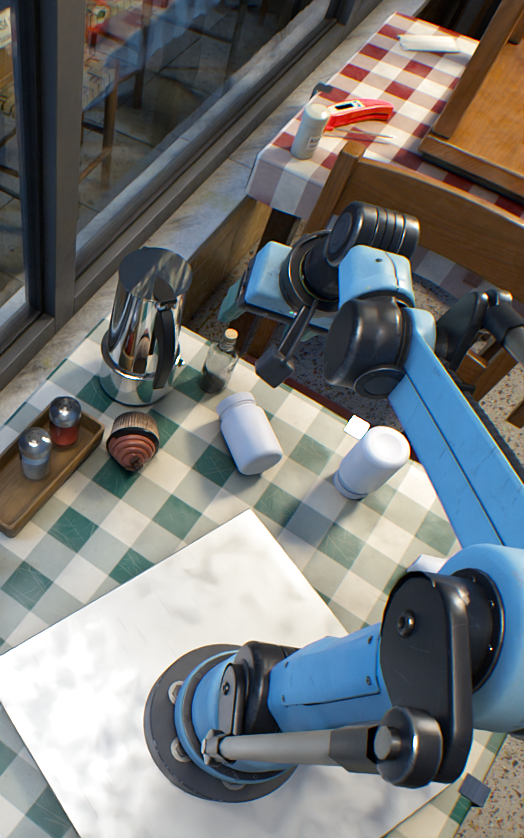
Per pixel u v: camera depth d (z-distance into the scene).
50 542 0.744
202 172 1.245
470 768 0.614
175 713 0.564
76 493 0.765
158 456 0.775
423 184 0.804
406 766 0.174
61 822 0.629
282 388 0.800
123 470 0.772
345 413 1.111
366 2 1.442
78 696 0.658
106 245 1.154
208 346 0.832
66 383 0.825
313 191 0.957
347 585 0.697
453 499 0.287
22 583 0.728
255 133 1.340
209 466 0.765
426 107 0.995
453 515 0.285
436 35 1.074
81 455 0.750
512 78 0.943
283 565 0.693
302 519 0.731
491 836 1.227
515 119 0.903
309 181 0.949
